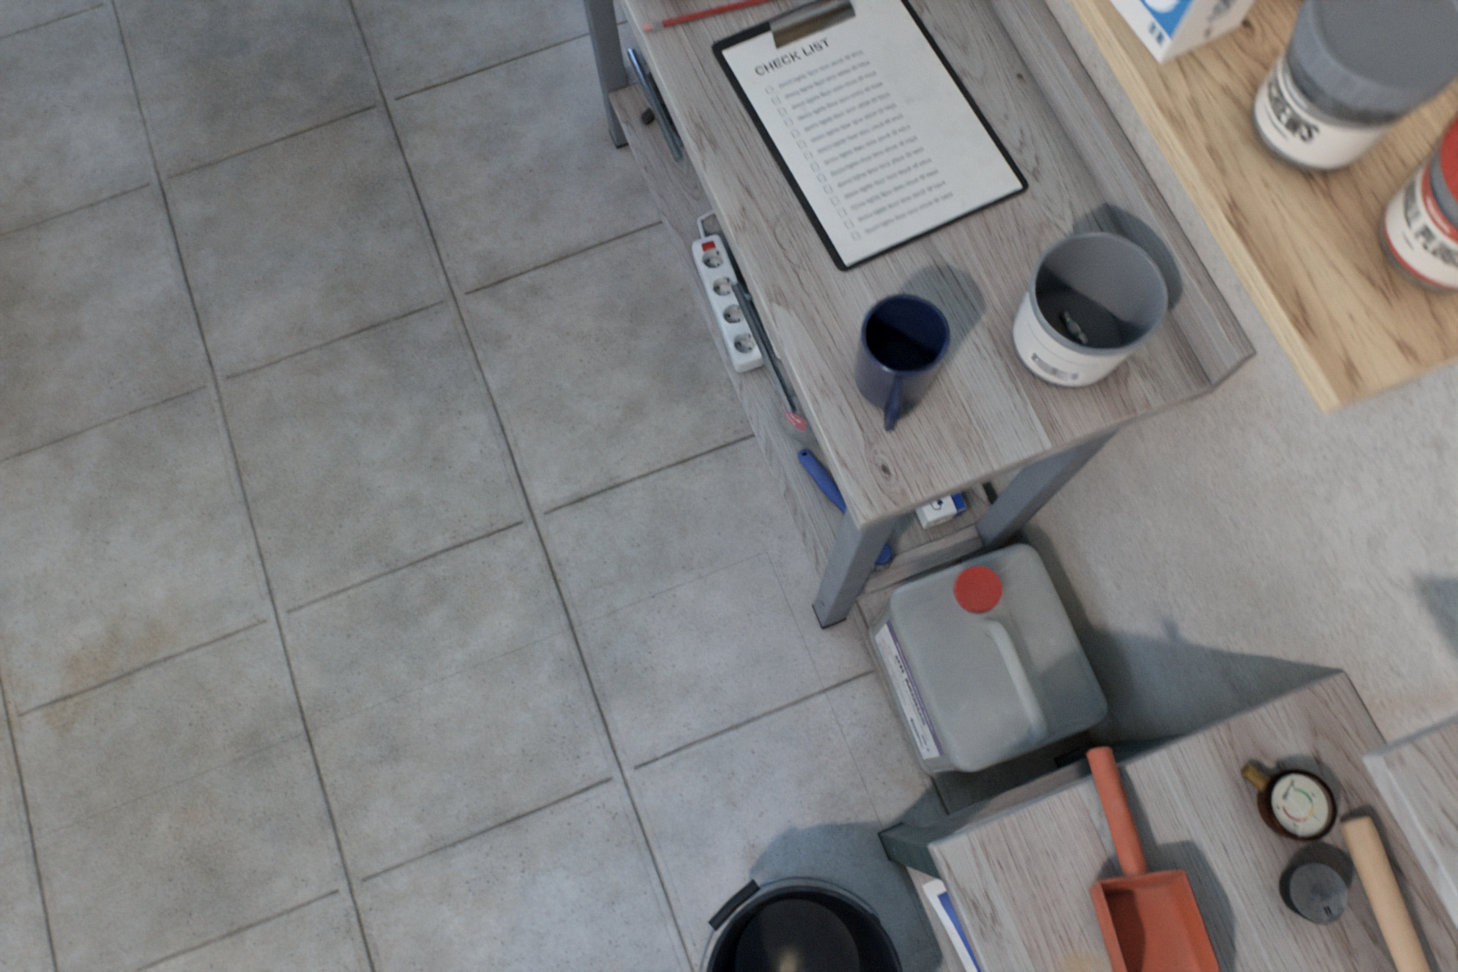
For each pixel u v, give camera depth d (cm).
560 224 211.5
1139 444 124.5
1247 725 100.1
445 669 185.7
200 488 196.9
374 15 227.9
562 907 173.6
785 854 175.1
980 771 178.2
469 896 174.5
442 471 196.6
